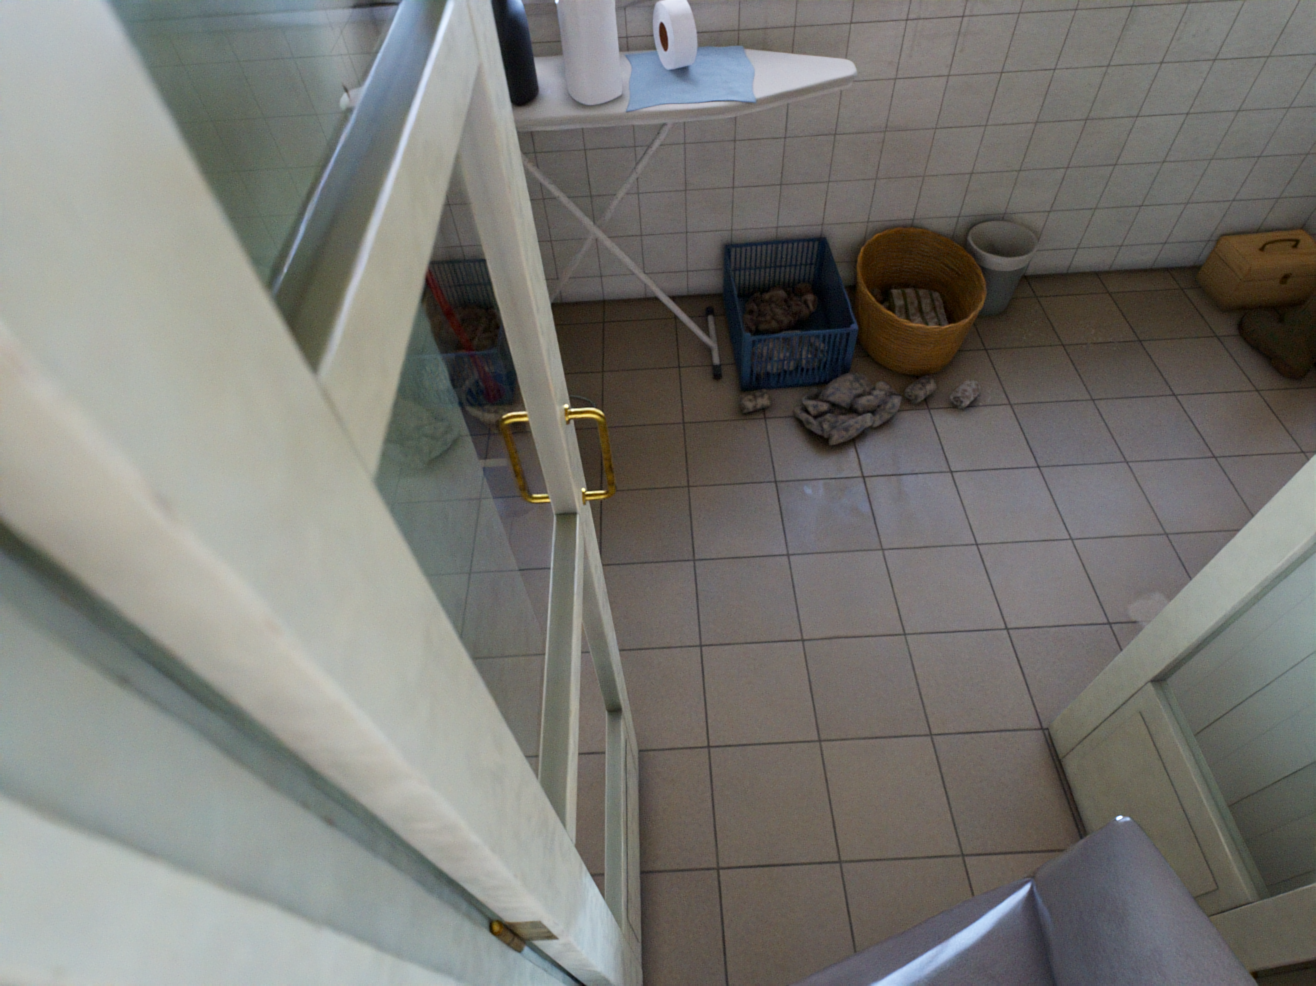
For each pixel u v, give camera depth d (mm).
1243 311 2511
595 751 1008
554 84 1836
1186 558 1942
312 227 280
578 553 831
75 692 180
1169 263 2659
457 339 439
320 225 281
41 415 131
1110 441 2191
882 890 1506
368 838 350
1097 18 2020
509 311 597
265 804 259
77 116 136
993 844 1549
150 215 154
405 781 293
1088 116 2231
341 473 238
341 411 243
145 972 183
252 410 188
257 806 254
